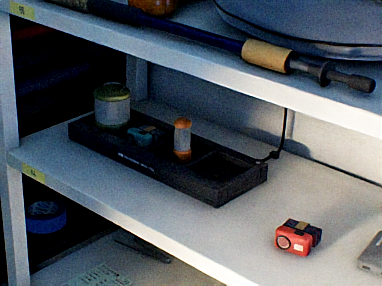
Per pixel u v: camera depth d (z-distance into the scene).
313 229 1.230
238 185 1.365
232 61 1.075
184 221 1.305
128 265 1.777
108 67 1.837
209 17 1.261
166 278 1.732
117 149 1.483
